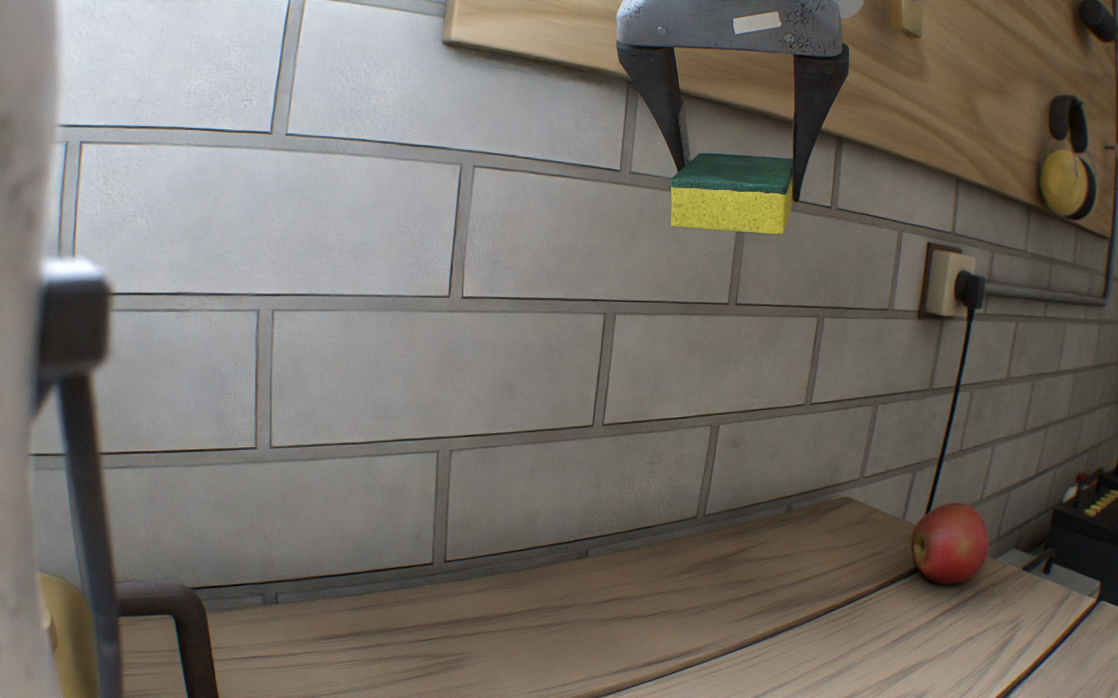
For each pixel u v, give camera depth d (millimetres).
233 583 469
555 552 611
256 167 432
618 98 561
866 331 785
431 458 535
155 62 383
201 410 440
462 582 541
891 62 709
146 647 383
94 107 368
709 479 691
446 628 474
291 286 459
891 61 709
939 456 861
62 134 361
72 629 247
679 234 617
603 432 613
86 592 411
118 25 364
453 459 545
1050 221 1049
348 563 514
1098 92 1104
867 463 838
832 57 398
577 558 625
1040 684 406
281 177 442
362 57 453
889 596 555
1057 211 936
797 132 449
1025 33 890
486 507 567
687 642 483
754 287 675
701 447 677
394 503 526
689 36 406
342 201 466
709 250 638
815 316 731
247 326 448
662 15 400
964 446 985
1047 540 1021
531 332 560
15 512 67
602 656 459
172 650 388
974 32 802
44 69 55
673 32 407
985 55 824
